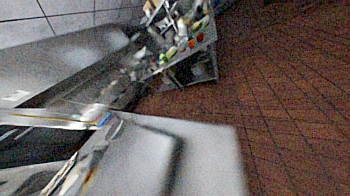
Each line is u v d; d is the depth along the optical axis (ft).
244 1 11.377
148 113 6.830
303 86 2.236
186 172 0.583
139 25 13.243
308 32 3.122
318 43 2.685
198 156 0.602
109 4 5.910
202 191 0.476
